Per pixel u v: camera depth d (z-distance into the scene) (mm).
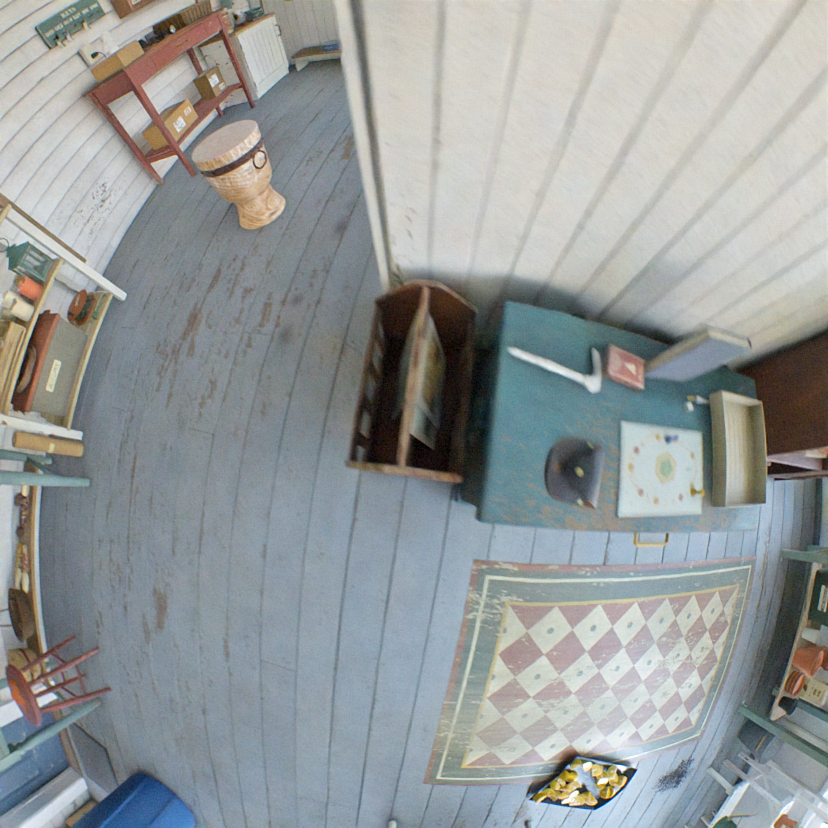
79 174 709
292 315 1082
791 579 897
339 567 925
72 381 899
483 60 210
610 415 558
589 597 915
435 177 414
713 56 108
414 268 680
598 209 402
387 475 985
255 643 851
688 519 521
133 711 701
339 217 1178
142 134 963
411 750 779
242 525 936
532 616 903
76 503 897
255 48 1111
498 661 868
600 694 829
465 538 954
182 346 1053
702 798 599
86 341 945
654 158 272
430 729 805
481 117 293
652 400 567
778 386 537
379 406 912
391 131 331
